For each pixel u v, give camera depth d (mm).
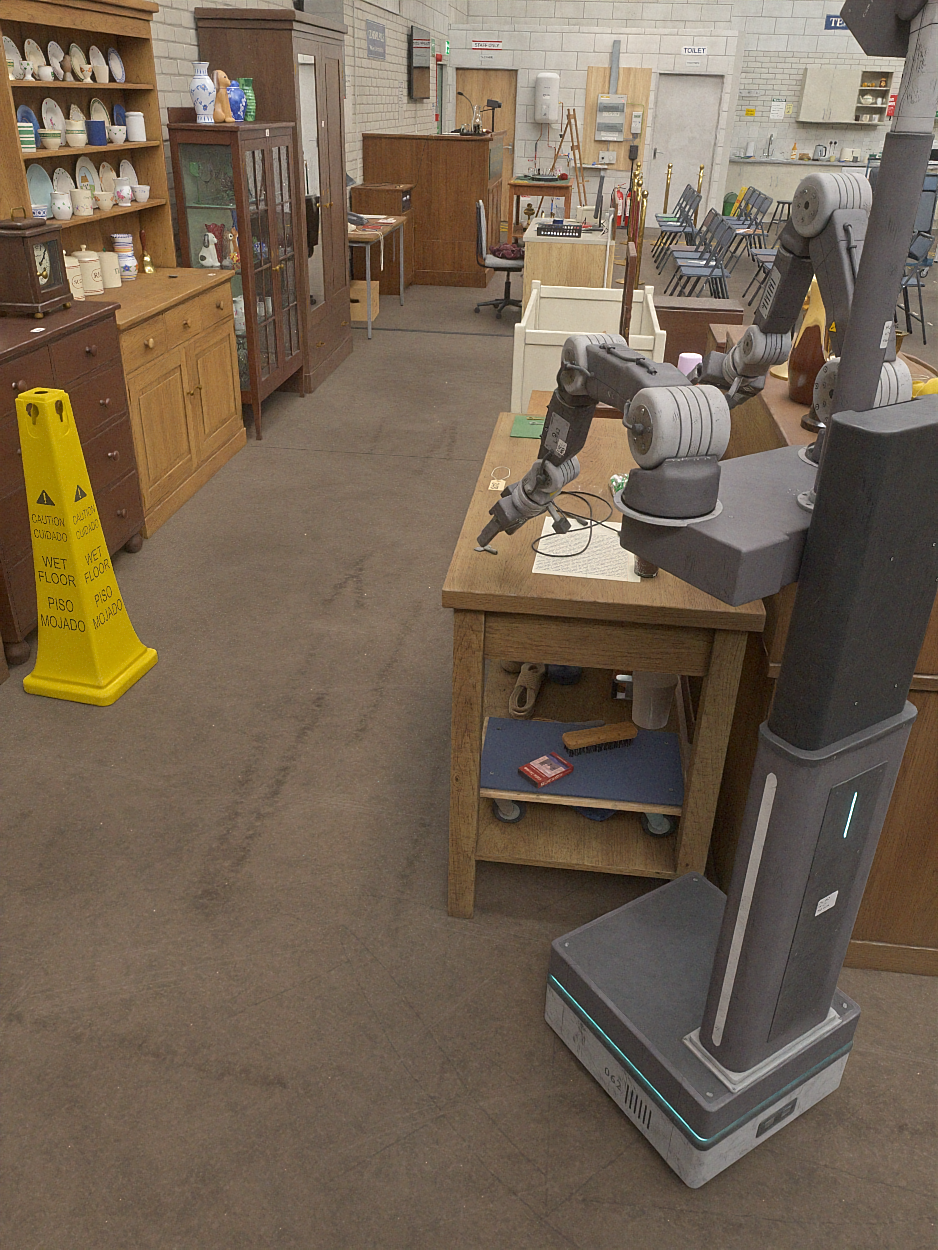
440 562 4009
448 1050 1963
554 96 13757
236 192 4745
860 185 1444
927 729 1878
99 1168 1730
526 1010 2054
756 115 15679
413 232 9480
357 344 7430
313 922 2255
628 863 2164
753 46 15245
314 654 3327
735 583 1223
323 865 2422
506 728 2380
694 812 2059
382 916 2277
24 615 3167
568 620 1897
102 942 2186
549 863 2170
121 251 4452
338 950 2184
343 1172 1735
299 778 2726
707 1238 1651
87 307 3512
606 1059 1818
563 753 2296
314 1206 1681
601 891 2368
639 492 1281
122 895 2314
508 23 15480
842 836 1457
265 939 2206
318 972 2128
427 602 3690
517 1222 1667
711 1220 1678
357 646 3383
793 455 1528
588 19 15330
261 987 2088
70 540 2849
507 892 2357
